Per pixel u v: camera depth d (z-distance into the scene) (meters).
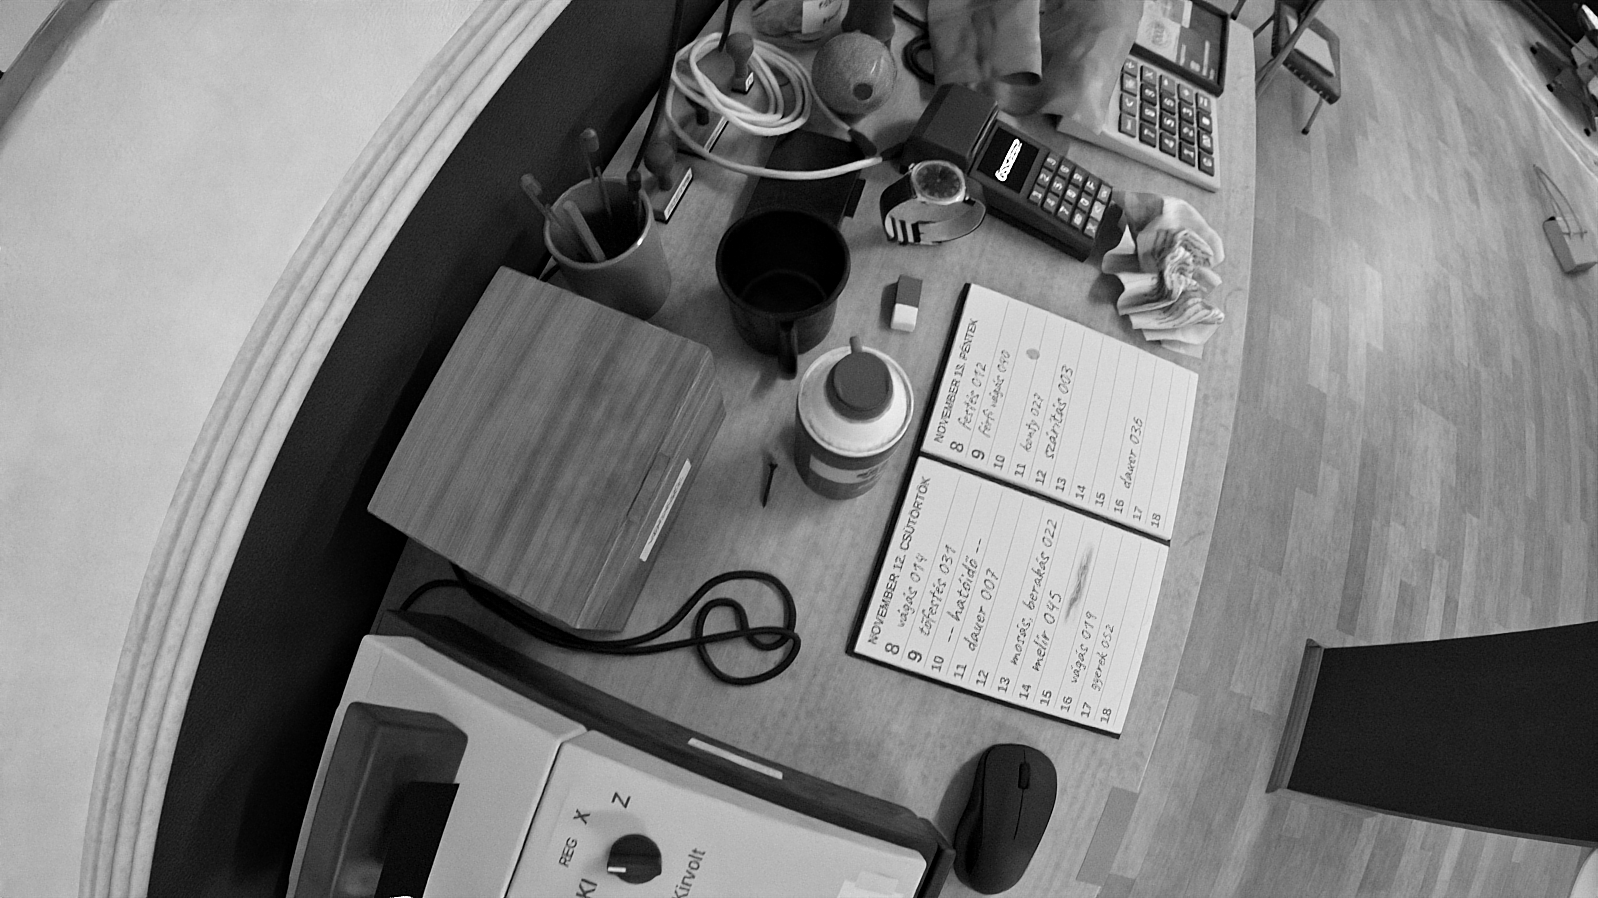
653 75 0.608
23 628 0.179
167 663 0.270
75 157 0.155
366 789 0.248
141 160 0.188
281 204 0.279
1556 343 1.427
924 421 0.506
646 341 0.392
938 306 0.532
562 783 0.303
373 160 0.319
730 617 0.470
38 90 0.126
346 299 0.343
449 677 0.322
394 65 0.309
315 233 0.304
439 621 0.420
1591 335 1.451
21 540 0.175
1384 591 1.223
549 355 0.389
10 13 0.094
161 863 0.279
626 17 0.512
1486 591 1.218
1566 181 1.665
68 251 0.168
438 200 0.403
